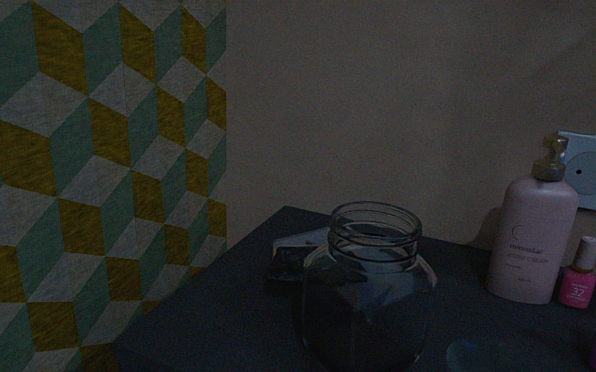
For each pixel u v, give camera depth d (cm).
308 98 64.3
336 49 60.7
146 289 60.7
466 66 55.4
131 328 42.8
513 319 47.4
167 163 59.7
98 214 50.6
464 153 58.7
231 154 72.0
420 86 58.2
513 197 47.4
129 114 51.9
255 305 47.2
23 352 44.9
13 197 40.9
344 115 63.1
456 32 54.7
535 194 46.2
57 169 44.6
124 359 41.0
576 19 49.7
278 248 51.3
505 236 48.9
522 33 52.1
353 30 59.1
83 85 45.4
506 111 55.3
